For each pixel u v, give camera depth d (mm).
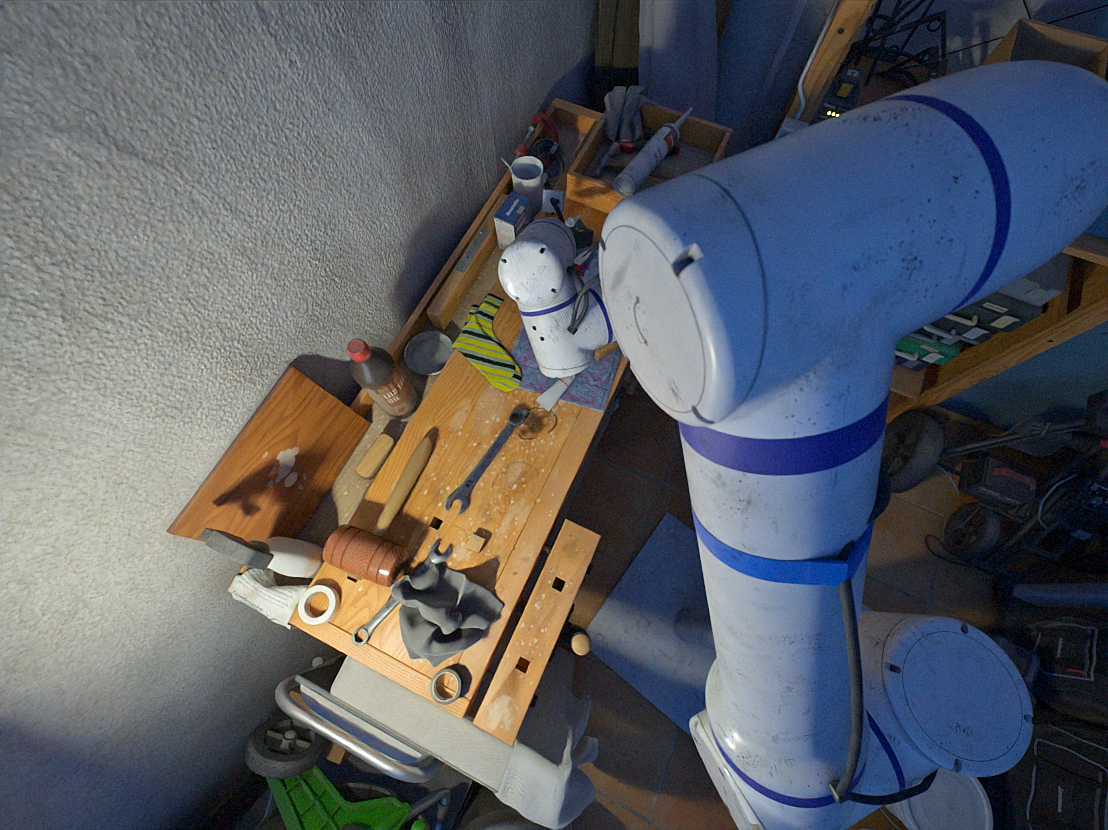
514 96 1116
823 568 289
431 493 890
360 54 678
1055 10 1107
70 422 521
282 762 997
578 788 895
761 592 321
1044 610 1555
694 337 200
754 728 450
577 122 1257
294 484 859
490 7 901
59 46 401
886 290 202
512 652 797
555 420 941
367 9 660
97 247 482
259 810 1212
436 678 768
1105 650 1269
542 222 768
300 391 812
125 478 606
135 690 775
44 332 466
